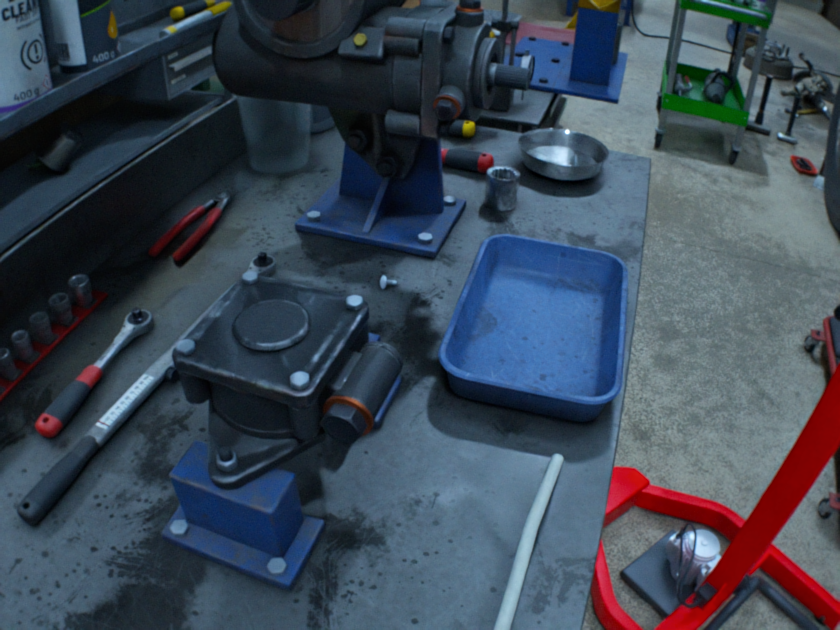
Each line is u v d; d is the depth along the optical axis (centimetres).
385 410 63.0
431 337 72.8
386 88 68.1
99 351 69.4
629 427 181.5
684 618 125.9
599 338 72.8
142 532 51.7
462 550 51.9
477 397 64.5
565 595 48.5
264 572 48.4
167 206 93.9
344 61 67.7
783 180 318.2
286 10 60.8
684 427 181.4
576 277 81.3
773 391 193.1
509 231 91.0
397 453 59.8
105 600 46.3
